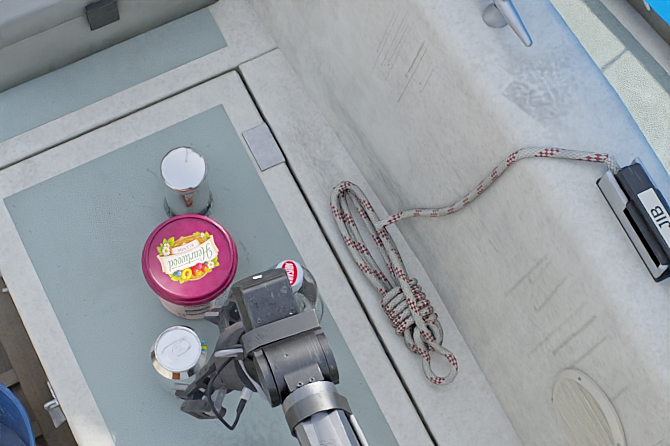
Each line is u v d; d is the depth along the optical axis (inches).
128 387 68.52
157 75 74.11
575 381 61.19
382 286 70.01
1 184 71.71
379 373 69.41
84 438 67.65
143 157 72.53
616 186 56.80
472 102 60.74
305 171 72.77
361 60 67.73
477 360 69.66
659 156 67.49
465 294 68.25
